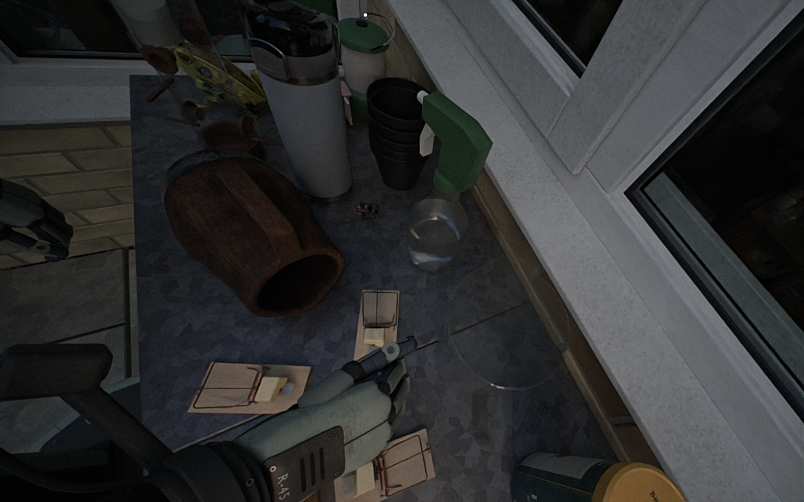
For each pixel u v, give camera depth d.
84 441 0.693
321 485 0.177
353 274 0.431
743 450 0.310
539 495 0.291
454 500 0.336
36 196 0.342
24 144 0.754
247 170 0.327
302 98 0.322
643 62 0.280
